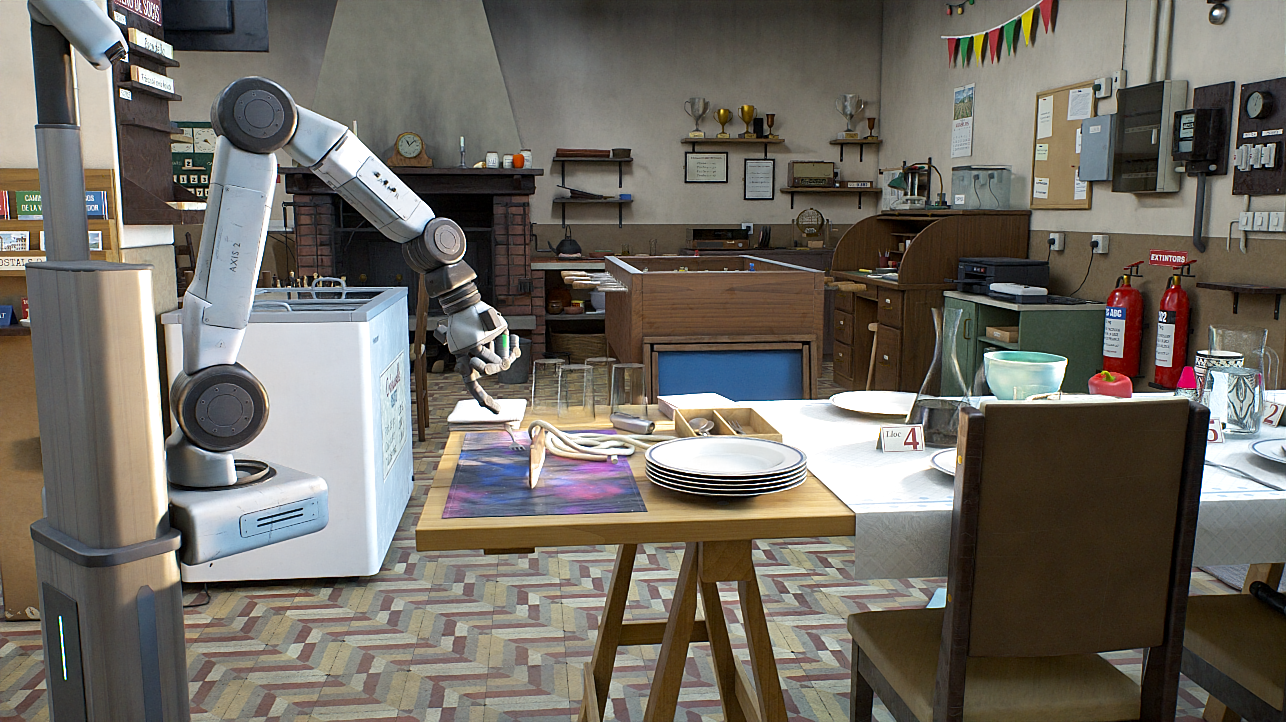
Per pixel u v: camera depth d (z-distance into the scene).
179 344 2.916
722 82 7.667
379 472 3.152
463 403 2.019
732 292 3.880
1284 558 1.438
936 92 6.739
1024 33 5.453
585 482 1.509
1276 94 3.649
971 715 1.421
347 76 6.888
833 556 3.373
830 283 4.254
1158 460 1.339
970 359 5.183
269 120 1.307
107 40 1.265
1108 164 4.623
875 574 1.370
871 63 7.773
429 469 4.502
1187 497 1.348
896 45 7.456
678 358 3.868
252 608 2.932
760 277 3.884
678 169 7.725
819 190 7.648
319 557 3.052
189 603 2.968
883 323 5.834
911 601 2.985
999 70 5.833
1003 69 5.784
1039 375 1.992
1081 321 4.712
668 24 7.560
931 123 6.830
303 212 6.792
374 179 1.401
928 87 6.872
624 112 7.617
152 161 2.905
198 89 7.258
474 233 6.924
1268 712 1.516
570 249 7.499
